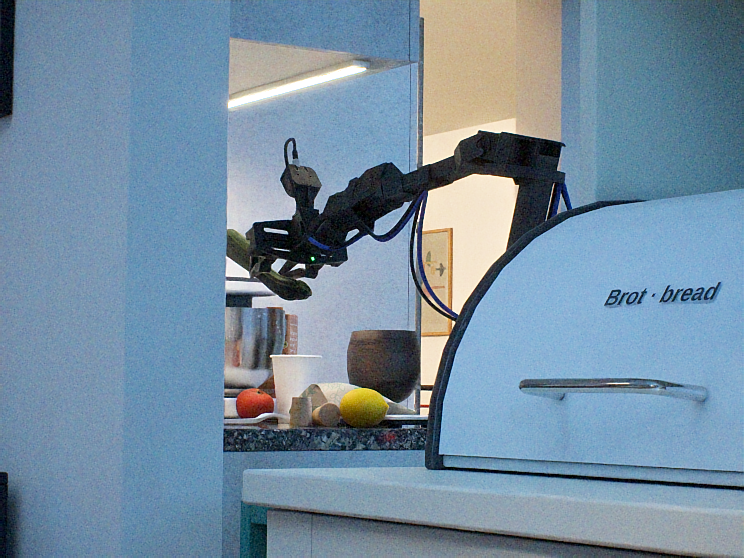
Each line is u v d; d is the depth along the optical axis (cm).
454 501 93.6
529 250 118.6
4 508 264.6
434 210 1030.1
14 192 273.7
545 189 222.8
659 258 105.3
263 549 231.8
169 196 242.6
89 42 252.2
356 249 370.5
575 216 121.5
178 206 243.2
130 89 240.3
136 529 237.6
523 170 220.1
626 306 104.2
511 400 109.4
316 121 366.9
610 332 104.0
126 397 237.8
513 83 864.0
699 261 101.9
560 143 223.4
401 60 271.0
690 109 131.1
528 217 221.7
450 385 115.3
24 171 270.6
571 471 104.3
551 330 108.9
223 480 251.2
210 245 245.5
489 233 984.3
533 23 483.4
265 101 310.7
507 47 775.7
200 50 246.2
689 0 131.5
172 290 242.1
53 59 263.0
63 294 256.0
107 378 242.1
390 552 100.7
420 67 386.4
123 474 237.0
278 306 360.0
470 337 115.7
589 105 126.8
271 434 255.5
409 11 272.2
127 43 241.4
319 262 254.4
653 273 104.5
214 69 247.2
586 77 127.2
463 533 94.9
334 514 104.0
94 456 244.5
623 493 88.6
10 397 271.3
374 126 374.4
